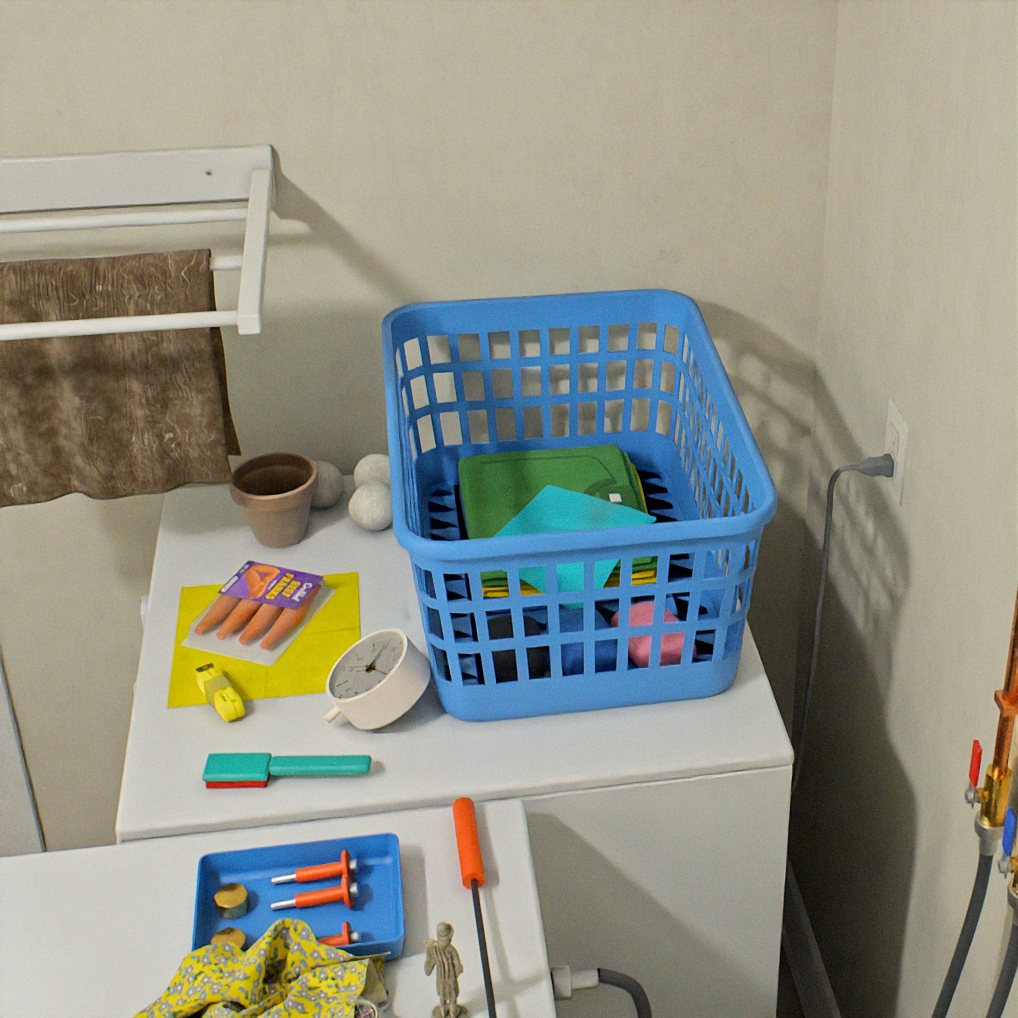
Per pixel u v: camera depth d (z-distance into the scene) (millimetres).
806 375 2539
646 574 2145
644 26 2222
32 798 2601
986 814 1737
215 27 2102
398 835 1787
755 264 2429
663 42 2239
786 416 2567
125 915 1671
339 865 1711
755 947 2071
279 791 1837
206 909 1674
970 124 1797
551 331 2411
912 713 2168
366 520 2254
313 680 2003
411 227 2288
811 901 2825
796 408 2564
